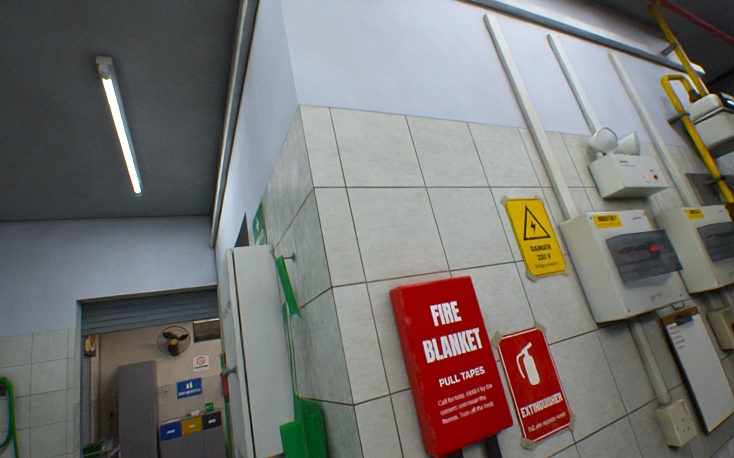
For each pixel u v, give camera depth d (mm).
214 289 3138
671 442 842
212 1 1369
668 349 988
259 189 1199
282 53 868
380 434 591
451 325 677
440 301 687
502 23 1281
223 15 1433
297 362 887
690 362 981
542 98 1201
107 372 6128
